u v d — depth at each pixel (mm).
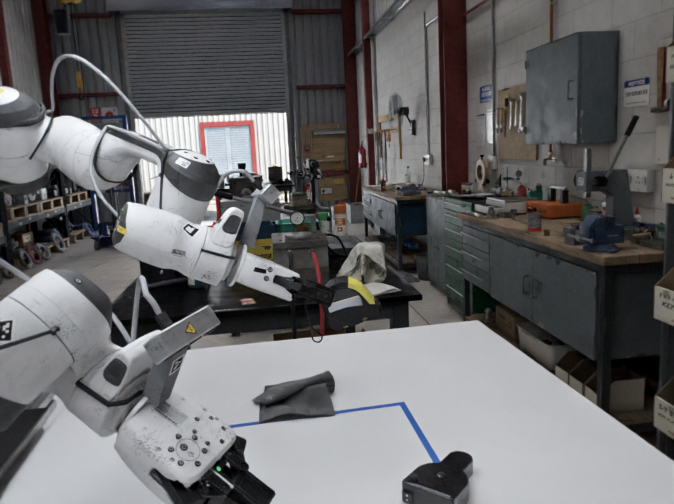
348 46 11084
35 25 10256
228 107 11157
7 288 6319
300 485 836
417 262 5719
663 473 821
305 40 11243
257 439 976
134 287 2261
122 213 838
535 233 2942
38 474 901
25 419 996
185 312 1863
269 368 1293
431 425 994
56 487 863
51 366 543
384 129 9062
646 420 2458
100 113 10905
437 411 1045
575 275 2526
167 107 11018
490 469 853
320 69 11401
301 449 937
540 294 2865
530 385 1135
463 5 5283
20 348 521
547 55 3419
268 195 886
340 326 959
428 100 6642
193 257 852
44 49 10334
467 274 3889
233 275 895
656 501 759
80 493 844
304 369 1277
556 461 865
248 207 4135
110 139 986
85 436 1018
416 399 1099
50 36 10589
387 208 6268
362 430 989
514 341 3481
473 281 3784
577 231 2712
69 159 1013
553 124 3406
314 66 11343
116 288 6050
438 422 1004
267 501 599
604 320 2356
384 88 8859
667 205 1442
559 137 3347
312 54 11337
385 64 8679
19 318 531
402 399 1102
